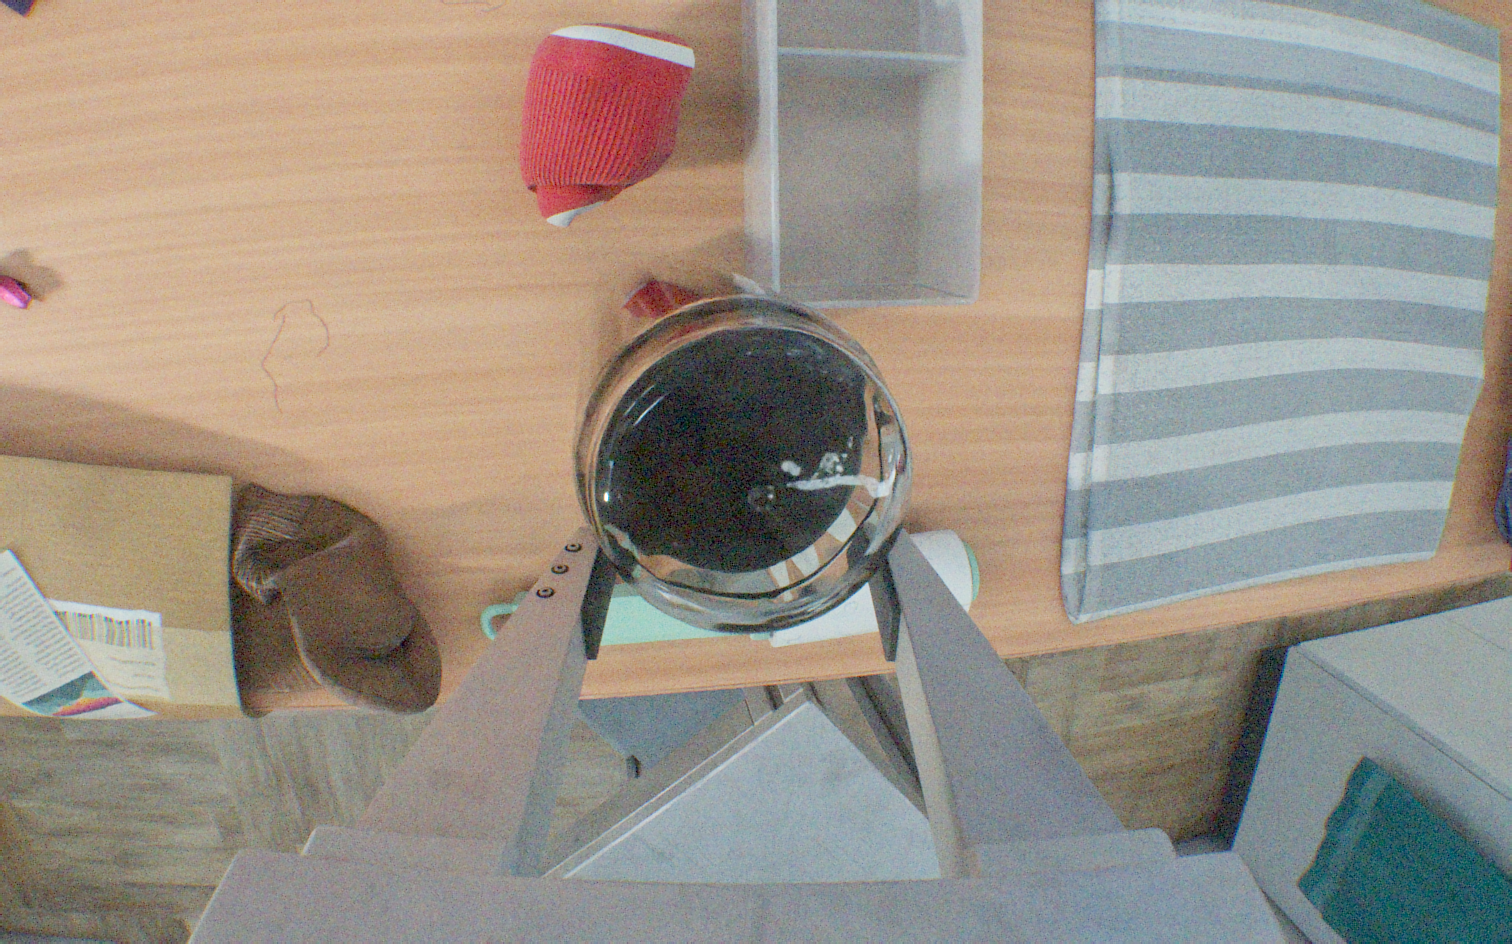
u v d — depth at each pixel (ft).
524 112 1.151
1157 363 1.529
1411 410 1.684
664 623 1.412
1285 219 1.487
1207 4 1.359
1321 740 4.541
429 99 1.219
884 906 0.275
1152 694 5.066
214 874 4.277
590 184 1.166
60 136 1.112
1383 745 4.058
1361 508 1.730
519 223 1.296
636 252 1.341
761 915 0.271
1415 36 1.448
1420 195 1.547
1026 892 0.278
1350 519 1.731
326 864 0.278
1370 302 1.549
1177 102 1.399
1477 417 1.775
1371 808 3.885
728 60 1.284
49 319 1.183
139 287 1.204
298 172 1.210
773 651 1.573
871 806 1.817
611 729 3.515
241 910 0.255
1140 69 1.372
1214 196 1.453
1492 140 1.549
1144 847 0.347
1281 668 4.962
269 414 1.299
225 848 4.244
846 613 1.400
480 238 1.291
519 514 1.420
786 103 1.318
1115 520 1.602
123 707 1.317
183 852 4.206
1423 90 1.484
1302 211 1.499
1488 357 1.735
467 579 1.434
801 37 1.293
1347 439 1.669
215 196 1.193
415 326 1.308
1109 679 4.960
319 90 1.183
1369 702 4.185
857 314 1.431
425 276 1.291
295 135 1.194
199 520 1.269
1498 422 1.797
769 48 1.289
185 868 4.235
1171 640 4.975
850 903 0.276
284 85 1.170
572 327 1.354
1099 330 1.503
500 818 0.374
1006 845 0.354
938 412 1.504
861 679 3.412
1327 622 5.231
